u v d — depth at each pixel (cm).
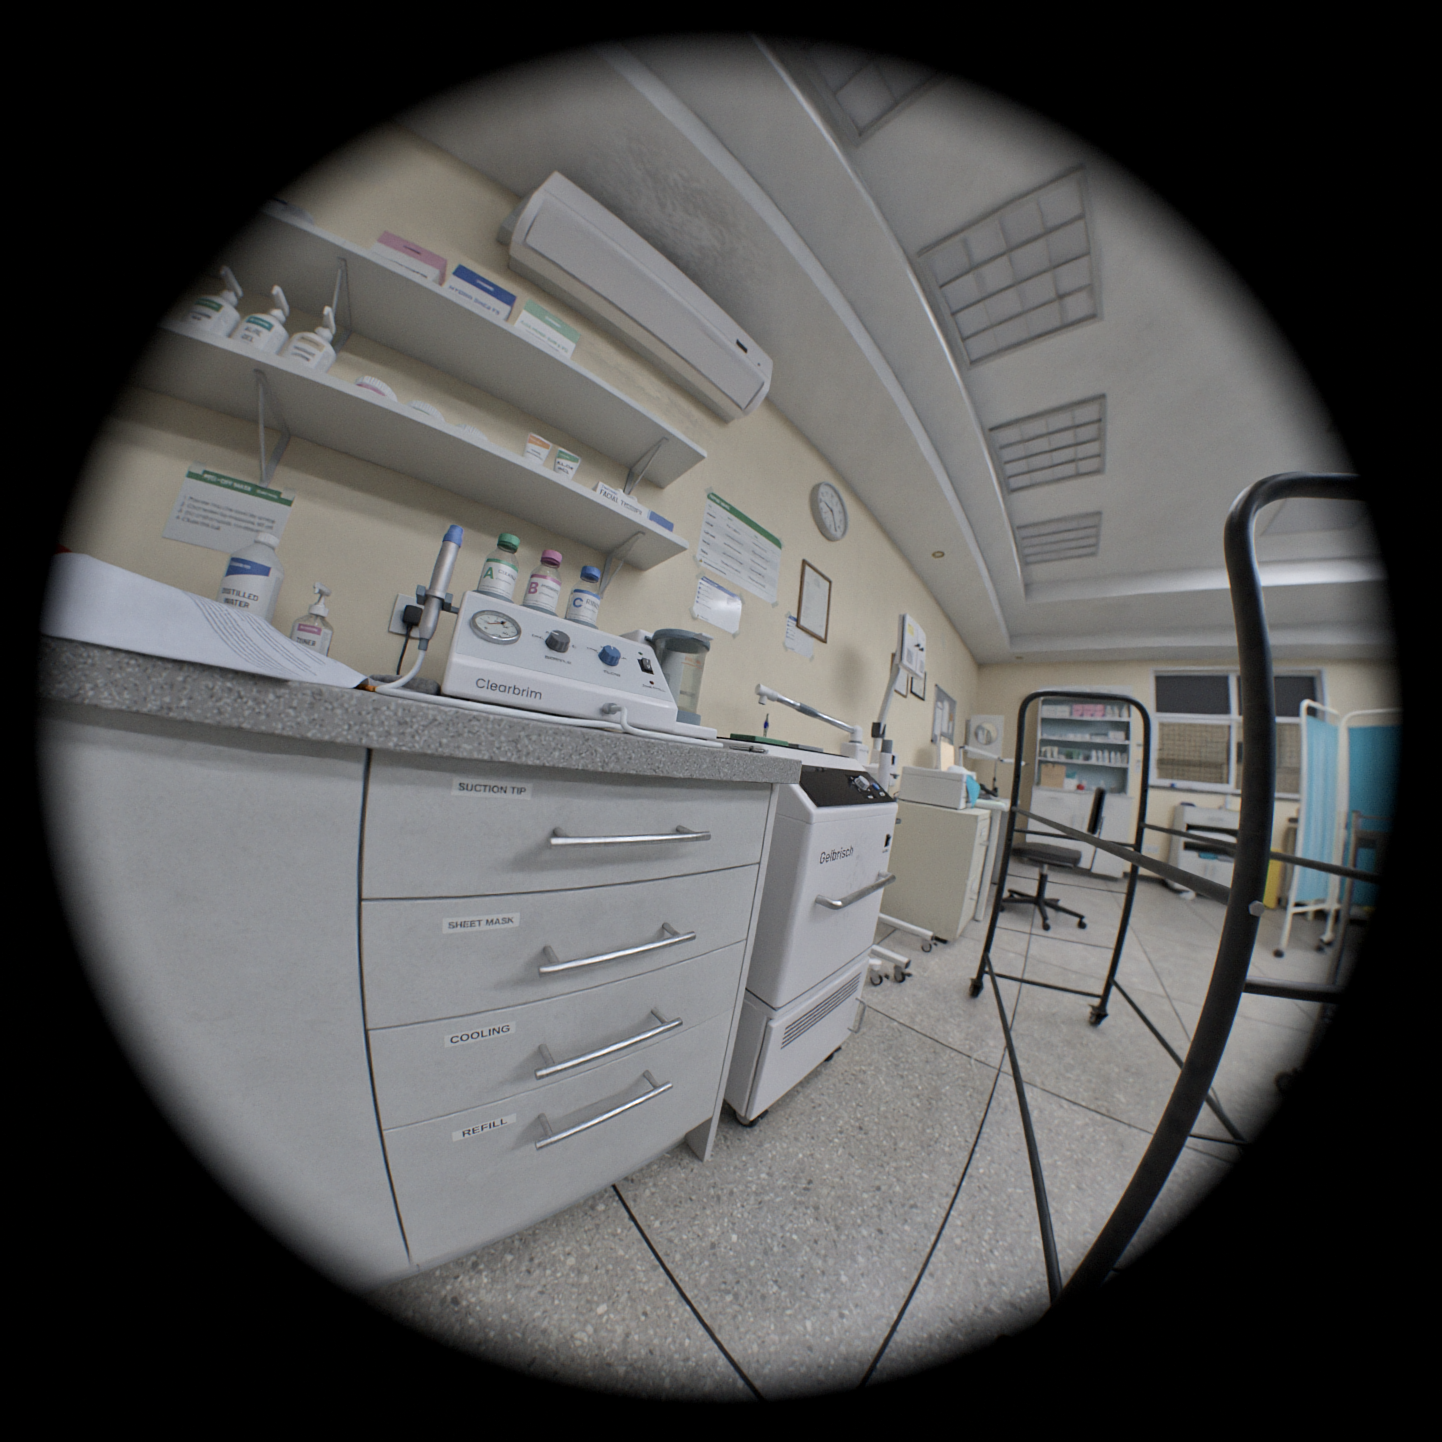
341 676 30.6
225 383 29.5
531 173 54.5
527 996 32.7
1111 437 129.8
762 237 73.4
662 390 102.0
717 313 90.2
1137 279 63.2
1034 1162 34.6
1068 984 114.3
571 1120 34.9
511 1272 26.5
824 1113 65.9
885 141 54.3
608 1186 44.2
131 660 11.0
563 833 33.8
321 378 34.7
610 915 39.7
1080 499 178.4
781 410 143.2
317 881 21.1
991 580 274.9
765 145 55.1
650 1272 30.7
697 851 48.4
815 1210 42.6
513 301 58.1
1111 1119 50.6
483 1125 27.8
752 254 79.0
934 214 71.5
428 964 26.5
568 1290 26.1
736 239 74.8
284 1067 17.0
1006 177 53.4
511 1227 32.3
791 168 60.5
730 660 127.4
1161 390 95.4
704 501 116.6
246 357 26.8
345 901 22.4
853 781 84.1
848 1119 63.9
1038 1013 98.6
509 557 77.6
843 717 182.4
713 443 118.0
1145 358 87.1
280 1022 17.6
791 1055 64.2
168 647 14.7
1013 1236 32.2
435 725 24.8
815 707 164.4
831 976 72.4
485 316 49.3
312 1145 16.7
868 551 200.5
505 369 62.1
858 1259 33.3
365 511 56.1
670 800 45.2
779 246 75.4
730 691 127.9
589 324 82.7
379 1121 22.3
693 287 83.1
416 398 58.5
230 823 17.0
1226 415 87.5
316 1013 19.6
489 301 54.8
